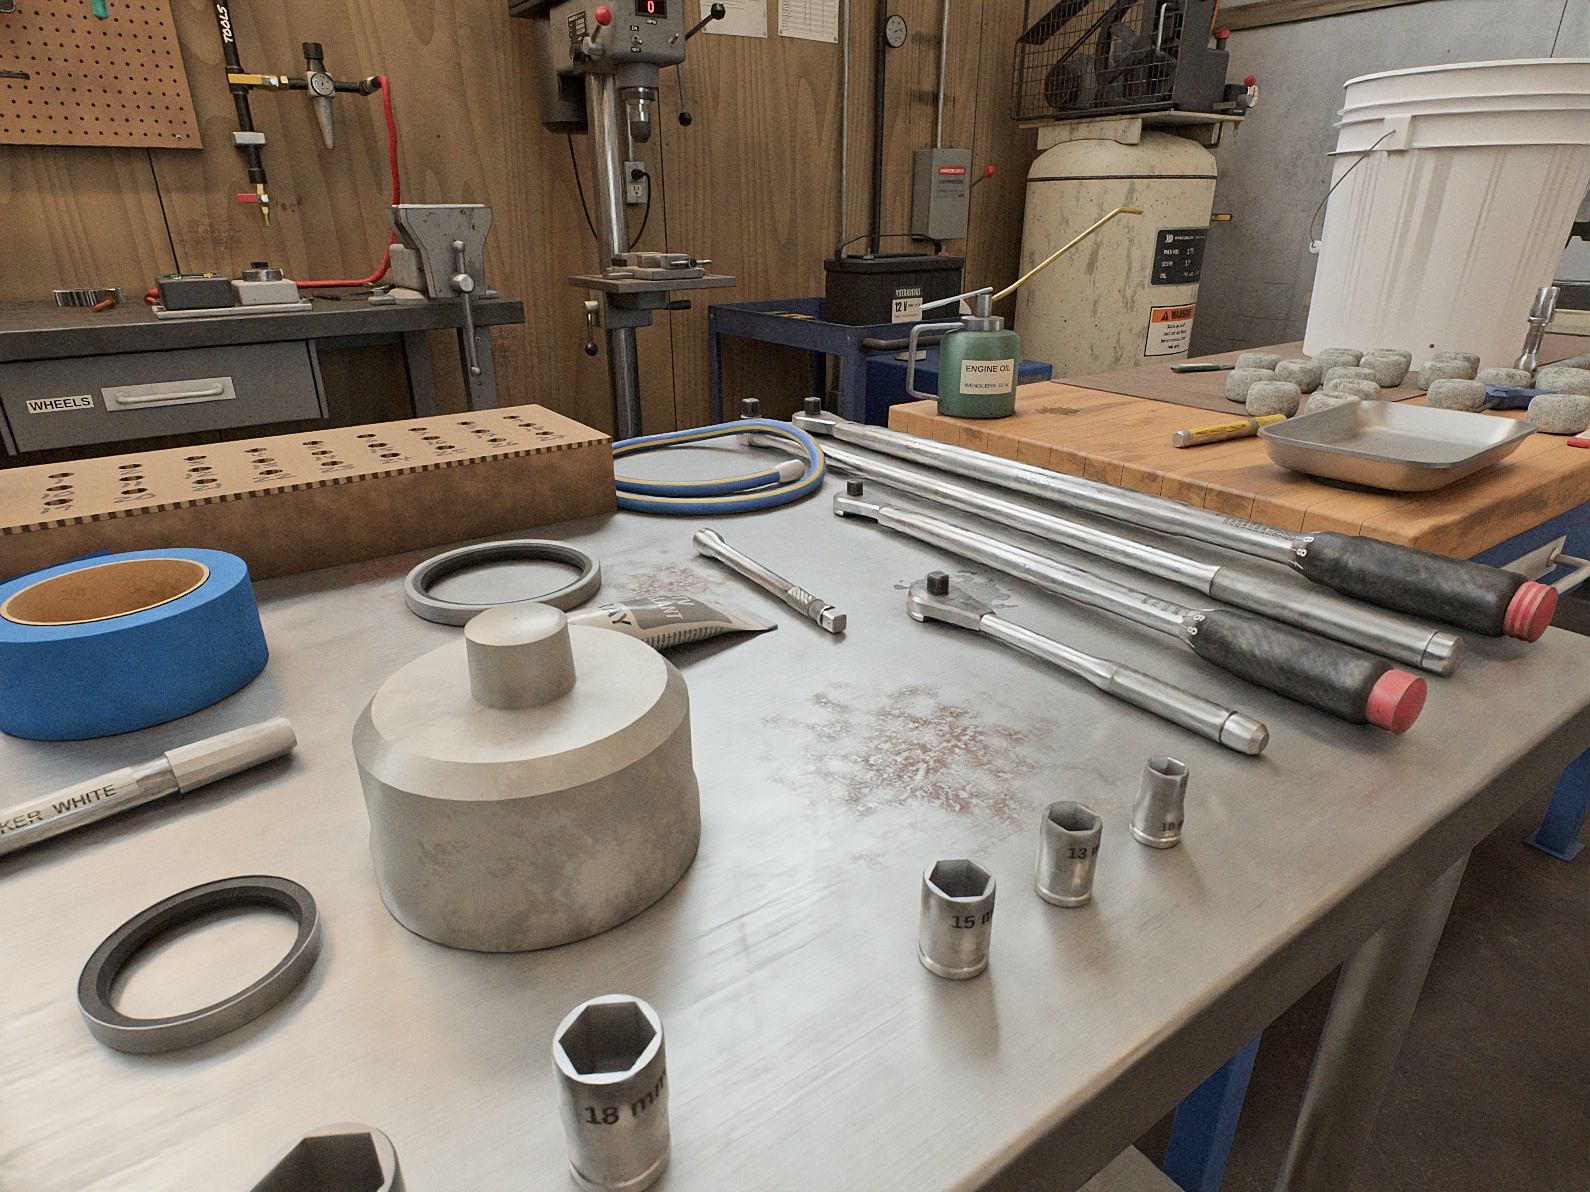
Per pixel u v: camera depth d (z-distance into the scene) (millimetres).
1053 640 448
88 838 332
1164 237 2918
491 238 2382
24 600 422
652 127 2528
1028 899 299
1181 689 401
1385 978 542
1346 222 1235
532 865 269
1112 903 297
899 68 2914
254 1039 251
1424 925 522
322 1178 188
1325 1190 614
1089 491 652
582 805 268
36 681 381
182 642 403
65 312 1665
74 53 1806
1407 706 373
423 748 269
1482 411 944
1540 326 1054
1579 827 1624
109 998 264
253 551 553
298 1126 227
